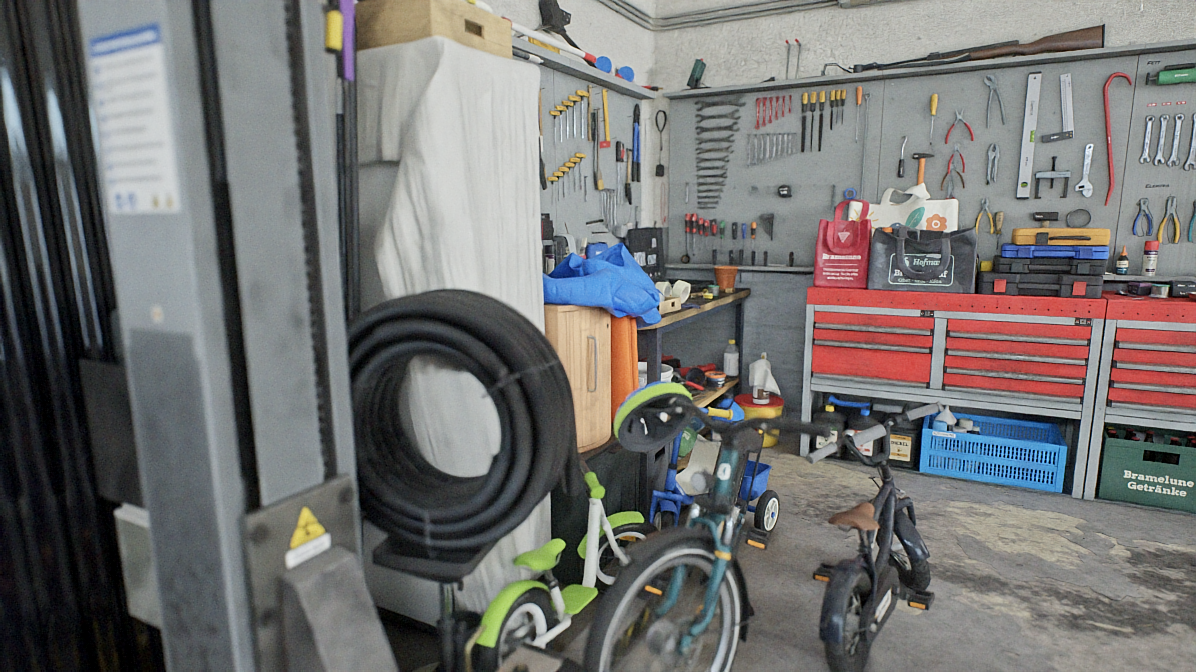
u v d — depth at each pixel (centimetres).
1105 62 314.1
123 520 158.5
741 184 403.1
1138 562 254.0
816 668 195.6
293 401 134.4
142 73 112.8
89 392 142.1
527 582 184.7
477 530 161.3
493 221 194.8
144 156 116.2
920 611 223.8
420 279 178.0
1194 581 240.6
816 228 386.8
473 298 164.9
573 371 230.4
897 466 349.7
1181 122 304.8
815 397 393.3
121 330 139.2
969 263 317.4
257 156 123.7
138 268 122.6
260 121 123.6
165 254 117.9
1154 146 310.6
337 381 143.2
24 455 141.8
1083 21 318.0
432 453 186.7
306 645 130.4
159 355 123.8
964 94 342.5
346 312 194.8
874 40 360.8
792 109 382.8
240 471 130.8
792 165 387.6
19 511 141.1
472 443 183.3
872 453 354.2
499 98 192.0
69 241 148.2
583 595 206.9
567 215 341.3
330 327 140.6
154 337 123.7
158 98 111.8
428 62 172.5
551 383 159.0
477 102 184.3
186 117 111.7
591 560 214.5
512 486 154.1
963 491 320.3
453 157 172.7
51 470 145.3
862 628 184.9
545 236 320.8
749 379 383.3
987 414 361.6
